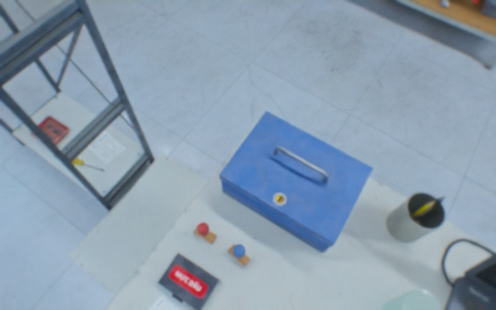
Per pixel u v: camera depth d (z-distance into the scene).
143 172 1.601
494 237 1.483
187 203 1.431
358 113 1.772
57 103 1.638
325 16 2.101
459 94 1.840
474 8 1.861
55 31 0.831
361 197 0.757
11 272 1.389
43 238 1.454
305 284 0.672
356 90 1.841
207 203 0.746
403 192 1.573
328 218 0.641
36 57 0.811
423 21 2.096
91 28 0.902
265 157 0.698
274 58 1.935
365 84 1.861
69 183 1.571
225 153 1.653
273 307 0.652
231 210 0.739
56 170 1.600
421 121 1.755
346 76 1.884
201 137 1.692
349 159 0.698
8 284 1.368
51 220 1.490
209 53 1.945
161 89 1.824
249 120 1.742
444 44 2.009
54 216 1.498
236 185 0.672
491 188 1.589
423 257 0.699
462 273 0.685
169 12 2.096
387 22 2.086
